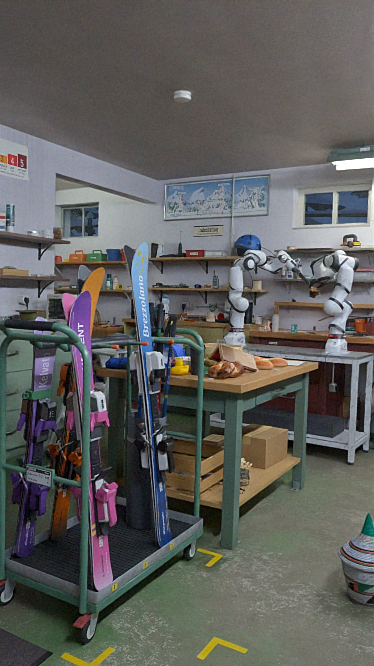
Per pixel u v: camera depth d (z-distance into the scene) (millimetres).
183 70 2949
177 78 3060
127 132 4099
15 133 4110
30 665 1649
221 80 3070
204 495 2591
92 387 1862
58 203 6484
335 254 3975
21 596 2031
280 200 5093
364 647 1789
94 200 6208
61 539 2187
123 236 6022
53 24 2486
